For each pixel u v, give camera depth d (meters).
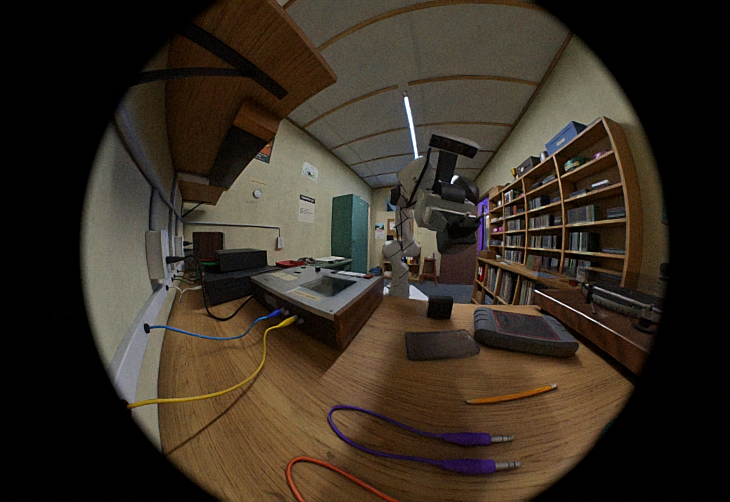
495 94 0.549
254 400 0.075
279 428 0.056
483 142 1.261
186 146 0.115
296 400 0.096
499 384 0.096
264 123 0.150
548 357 0.092
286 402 0.089
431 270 3.179
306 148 1.402
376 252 3.724
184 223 0.416
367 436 0.066
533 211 0.740
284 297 0.245
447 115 1.006
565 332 0.093
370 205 3.576
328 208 2.001
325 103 0.926
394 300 0.431
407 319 0.313
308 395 0.107
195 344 0.100
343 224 2.005
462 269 2.692
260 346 0.168
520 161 0.897
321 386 0.125
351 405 0.103
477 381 0.115
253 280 0.314
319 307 0.212
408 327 0.279
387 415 0.091
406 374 0.153
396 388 0.130
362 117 1.178
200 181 0.268
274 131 0.174
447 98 0.786
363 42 0.351
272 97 0.122
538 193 0.685
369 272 3.729
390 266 3.584
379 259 3.703
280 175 1.157
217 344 0.129
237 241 0.834
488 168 1.708
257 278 0.320
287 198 1.297
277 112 0.159
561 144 0.290
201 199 0.437
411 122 1.164
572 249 0.365
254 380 0.102
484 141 1.235
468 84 0.566
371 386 0.134
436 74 0.564
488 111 0.768
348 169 2.417
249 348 0.154
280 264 1.136
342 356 0.189
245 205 0.869
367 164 2.329
